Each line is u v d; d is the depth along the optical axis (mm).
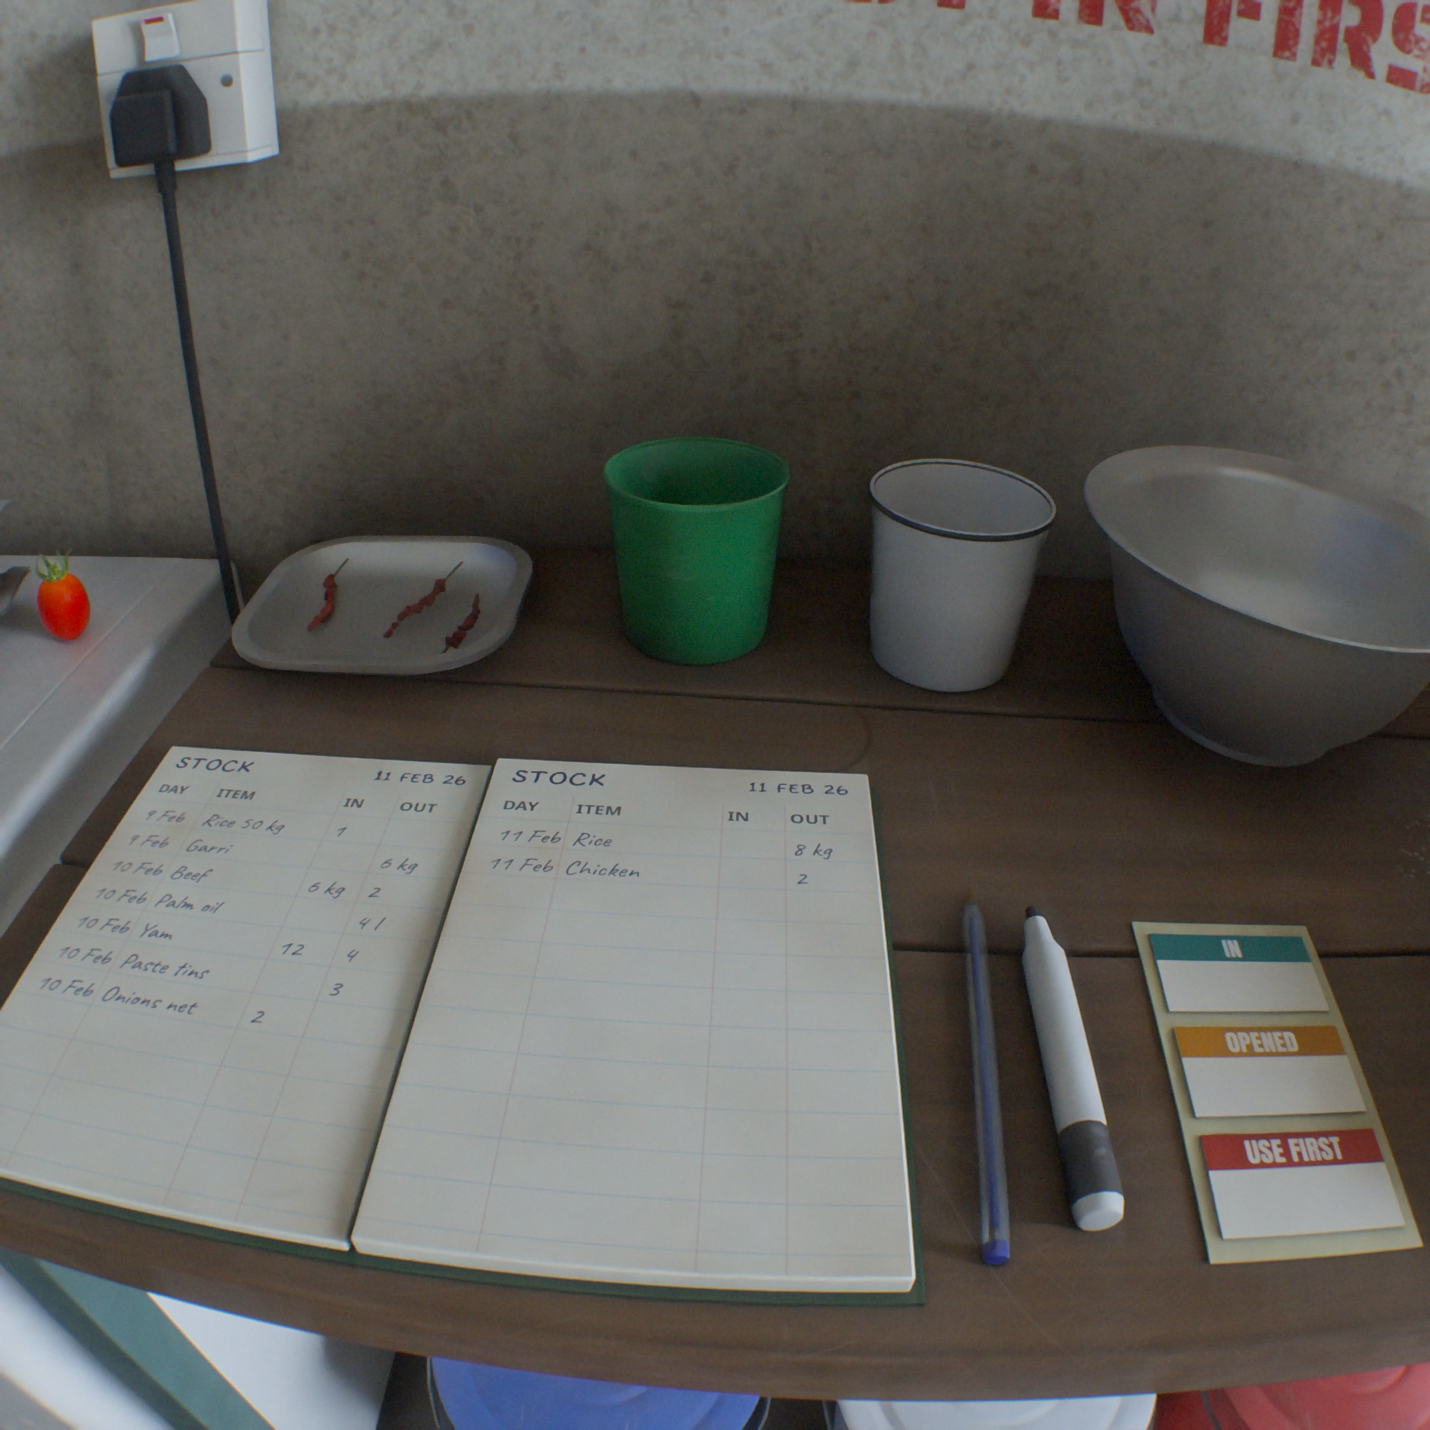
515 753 440
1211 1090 296
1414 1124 280
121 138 424
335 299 531
